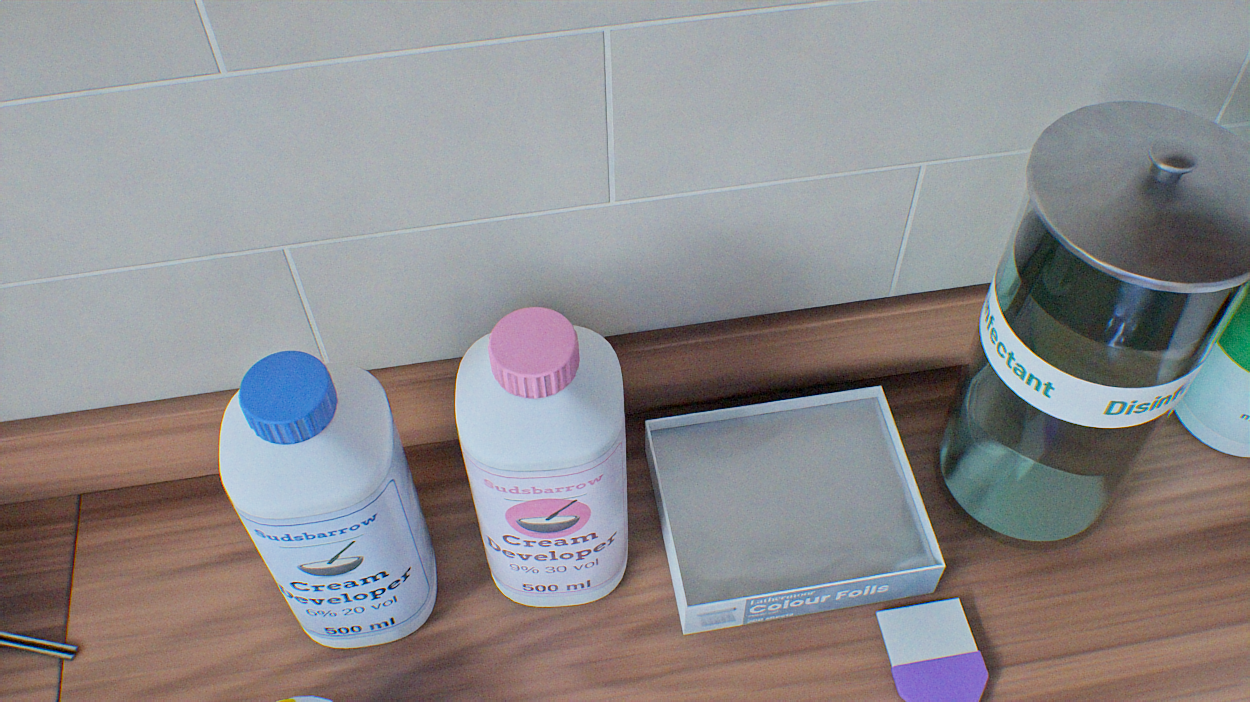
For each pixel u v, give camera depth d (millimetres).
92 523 638
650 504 642
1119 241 454
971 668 579
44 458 618
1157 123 492
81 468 630
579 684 583
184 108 470
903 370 688
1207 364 631
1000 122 554
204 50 450
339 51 461
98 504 645
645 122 518
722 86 509
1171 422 670
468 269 574
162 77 456
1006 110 549
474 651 594
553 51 479
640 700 578
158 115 470
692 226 576
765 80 510
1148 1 509
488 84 487
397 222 541
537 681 584
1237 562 617
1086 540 626
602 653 592
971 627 598
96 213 505
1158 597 606
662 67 495
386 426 502
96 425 604
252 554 627
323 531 497
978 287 652
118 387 599
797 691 580
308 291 567
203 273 545
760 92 515
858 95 526
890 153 559
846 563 596
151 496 648
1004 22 506
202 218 518
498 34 468
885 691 579
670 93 507
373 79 475
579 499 520
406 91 482
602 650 593
